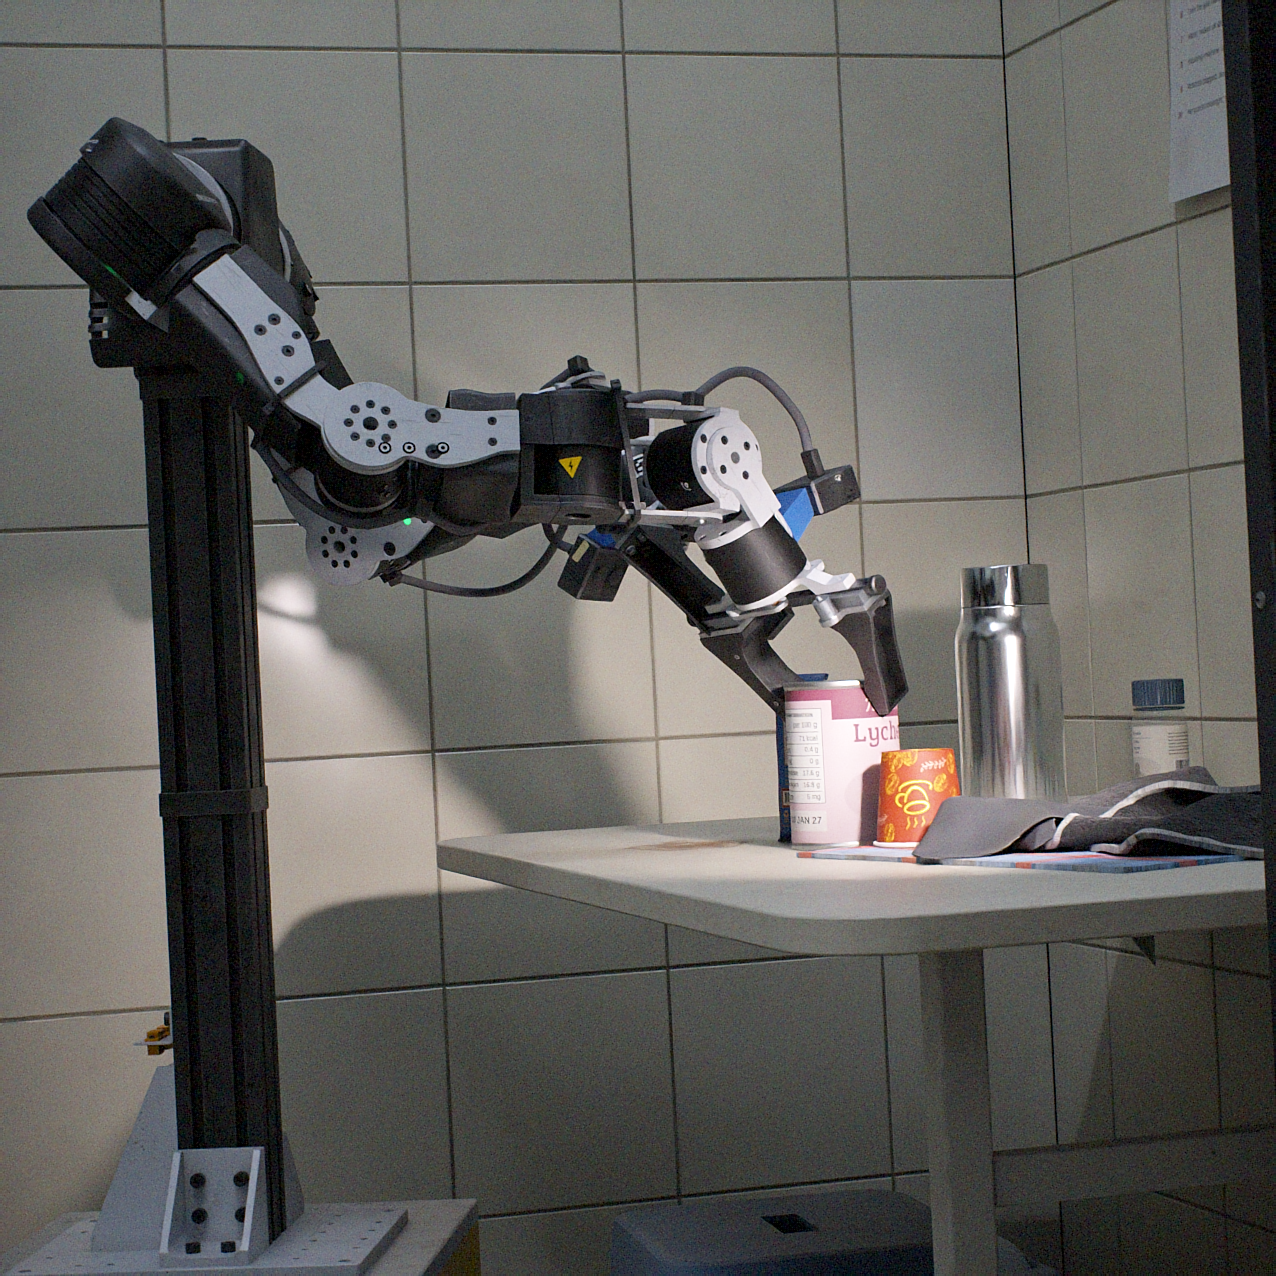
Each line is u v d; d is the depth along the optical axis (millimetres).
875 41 2676
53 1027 2451
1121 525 2523
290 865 2510
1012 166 2704
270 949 2088
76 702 2461
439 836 2547
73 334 2467
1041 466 2673
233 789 2040
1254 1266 2354
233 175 2020
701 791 2615
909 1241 2110
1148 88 2439
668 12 2620
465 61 2567
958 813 1830
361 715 2530
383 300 2542
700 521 1913
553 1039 2572
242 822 2039
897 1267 2092
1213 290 2347
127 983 2469
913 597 2676
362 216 2538
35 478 2455
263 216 2065
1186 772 1852
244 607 2059
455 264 2561
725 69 2635
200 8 2502
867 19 2674
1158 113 2424
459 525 1905
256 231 2039
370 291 2539
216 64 2505
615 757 2593
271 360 1860
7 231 2453
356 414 1849
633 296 2607
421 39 2556
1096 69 2530
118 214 1872
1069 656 2634
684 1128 2604
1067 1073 2678
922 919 1462
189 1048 2044
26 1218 2441
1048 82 2622
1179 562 2424
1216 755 2377
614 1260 2243
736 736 2626
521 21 2582
